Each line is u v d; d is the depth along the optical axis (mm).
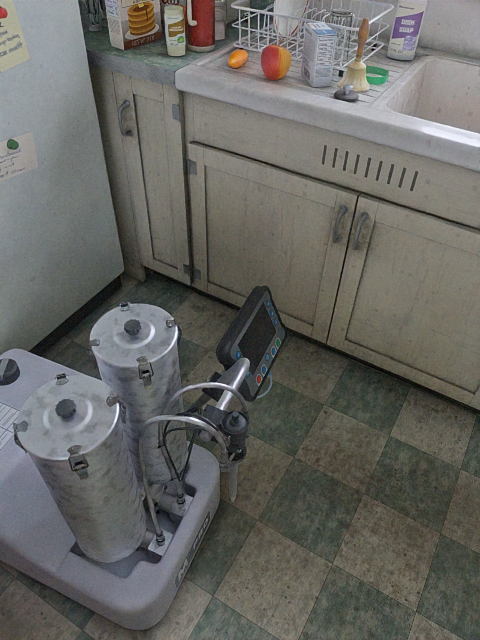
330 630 1210
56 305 1692
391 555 1340
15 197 1376
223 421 978
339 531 1383
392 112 1167
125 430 1020
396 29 1401
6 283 1465
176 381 977
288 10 1438
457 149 1065
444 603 1258
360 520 1406
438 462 1540
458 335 1417
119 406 802
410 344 1530
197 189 1583
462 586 1288
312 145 1304
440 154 1090
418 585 1288
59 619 1211
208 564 1313
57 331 1808
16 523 1105
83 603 1189
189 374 1758
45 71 1304
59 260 1622
